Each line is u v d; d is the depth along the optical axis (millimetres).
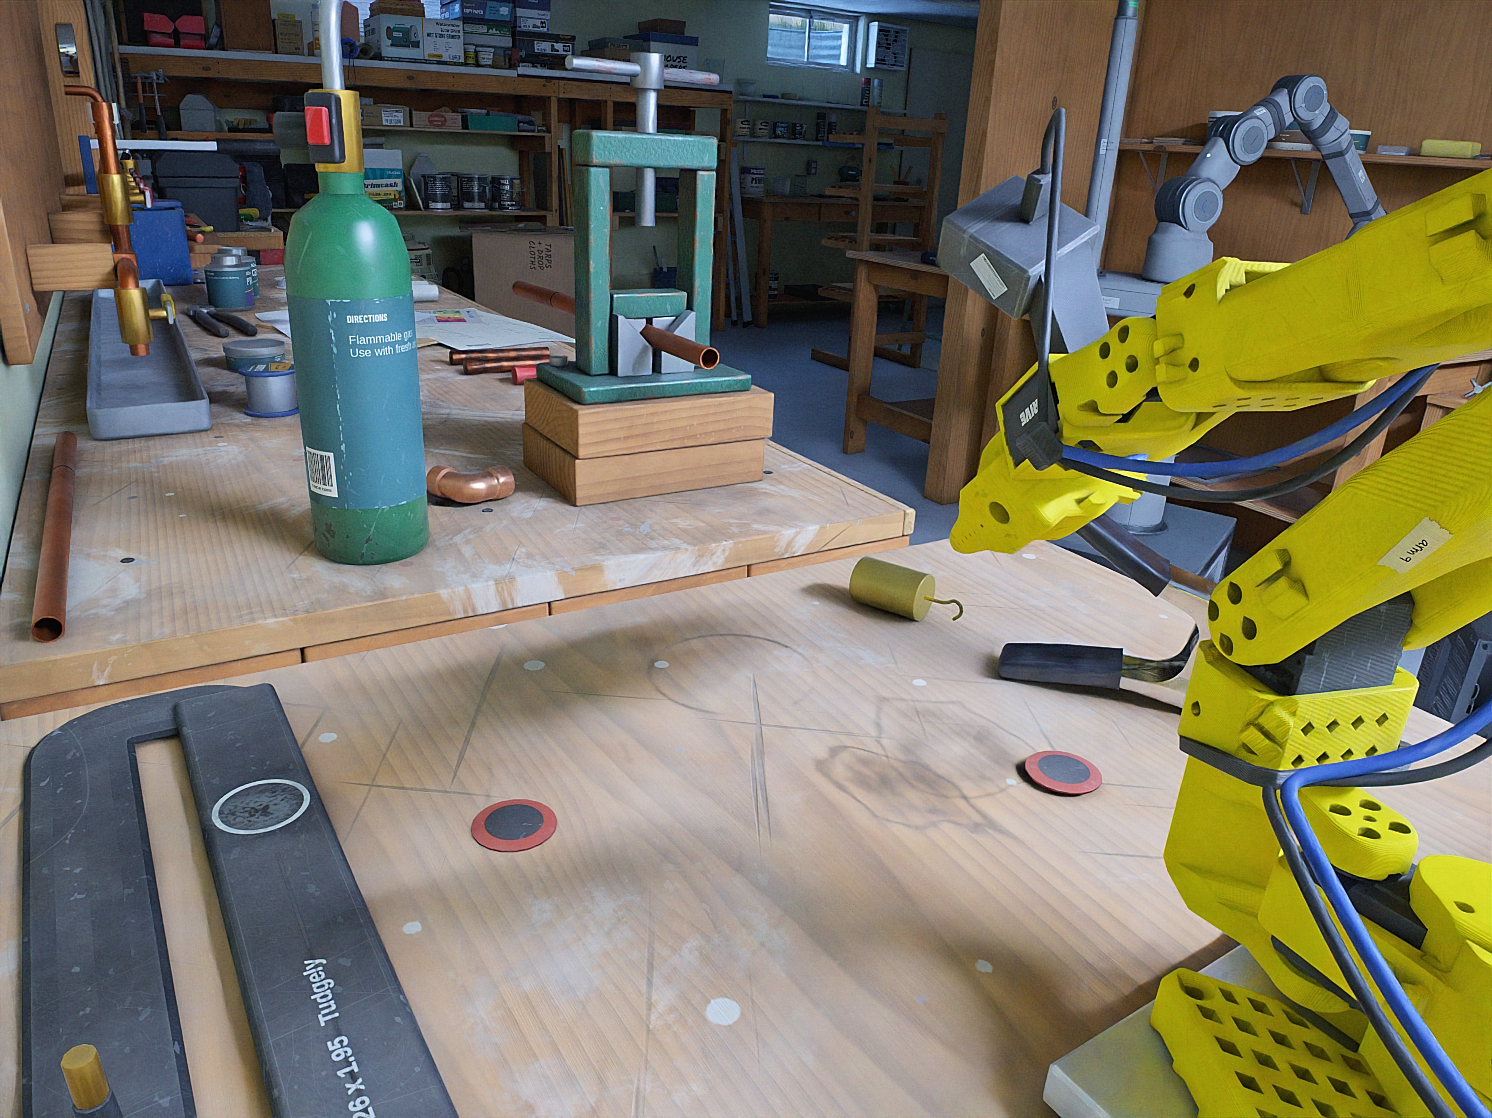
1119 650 504
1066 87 3232
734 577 741
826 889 356
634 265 6974
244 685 465
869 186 5341
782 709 470
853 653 526
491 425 983
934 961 325
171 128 4947
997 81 3082
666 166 761
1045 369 323
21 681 515
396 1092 260
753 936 332
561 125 5790
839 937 334
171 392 1039
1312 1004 262
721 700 475
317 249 575
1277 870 260
